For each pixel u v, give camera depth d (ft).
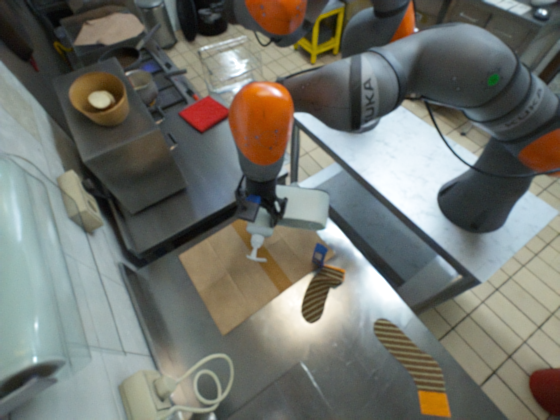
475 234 3.224
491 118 1.956
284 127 1.686
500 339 4.925
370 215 5.402
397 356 2.417
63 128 3.513
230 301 2.720
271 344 2.520
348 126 1.800
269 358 2.462
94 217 2.331
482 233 3.227
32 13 6.699
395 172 3.742
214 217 3.367
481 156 2.889
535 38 5.332
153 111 4.298
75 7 5.830
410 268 4.822
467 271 3.032
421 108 8.112
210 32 10.561
